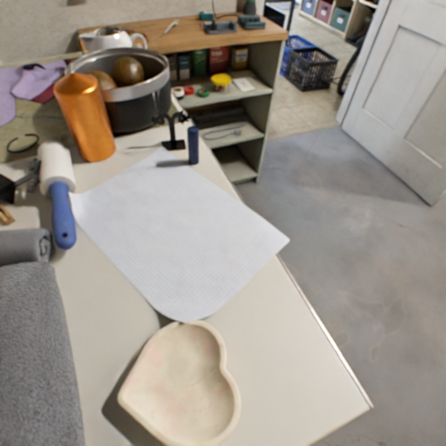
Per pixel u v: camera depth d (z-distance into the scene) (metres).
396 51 1.617
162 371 0.293
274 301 0.356
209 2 1.210
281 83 2.673
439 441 0.969
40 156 0.449
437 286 1.370
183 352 0.306
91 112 0.439
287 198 1.717
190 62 1.371
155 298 0.353
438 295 1.339
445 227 1.613
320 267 1.425
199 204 0.453
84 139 0.470
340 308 1.291
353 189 1.787
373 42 1.757
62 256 0.387
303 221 1.609
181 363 0.299
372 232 1.574
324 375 0.303
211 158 0.526
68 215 0.389
